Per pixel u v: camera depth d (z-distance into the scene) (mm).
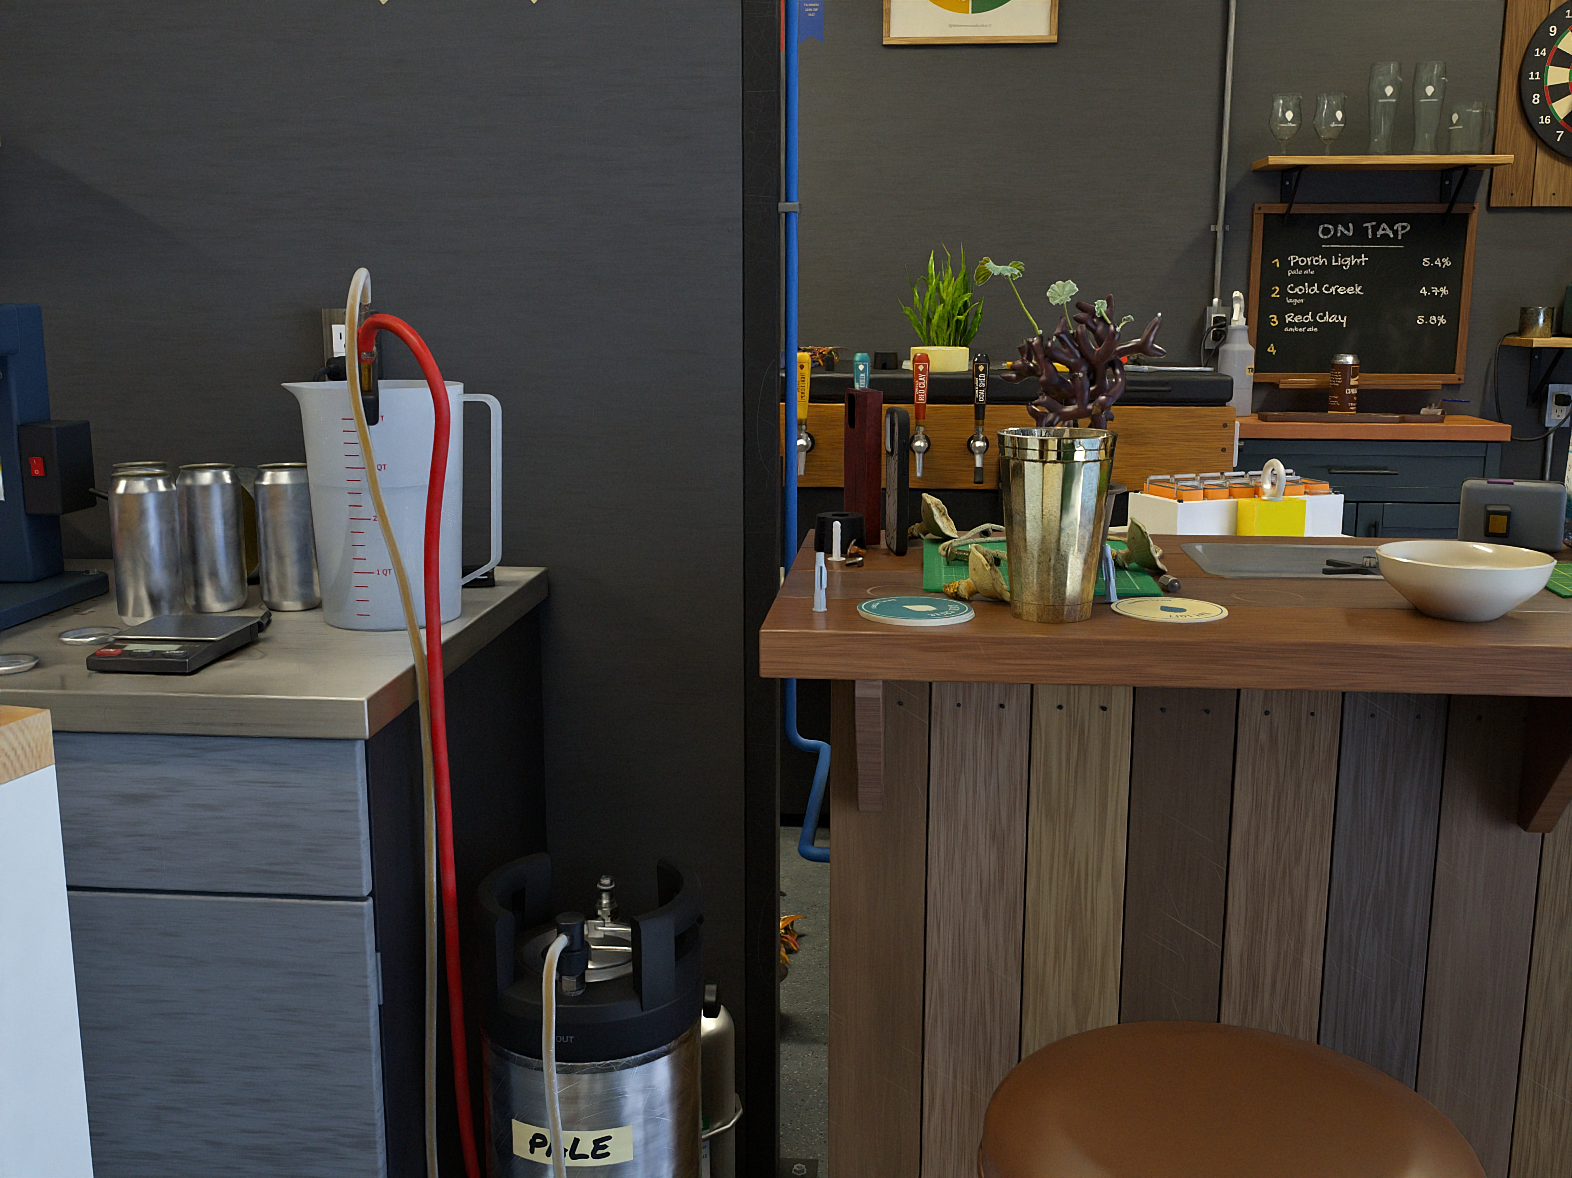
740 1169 2074
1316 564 1653
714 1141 1864
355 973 1362
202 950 1371
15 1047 997
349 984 1364
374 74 1840
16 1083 1000
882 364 3382
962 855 1432
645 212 1843
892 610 1297
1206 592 1408
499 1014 1414
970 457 3263
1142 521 2750
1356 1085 1076
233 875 1354
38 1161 1023
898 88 3856
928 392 3247
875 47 3842
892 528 1617
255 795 1338
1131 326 3917
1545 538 1608
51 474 1656
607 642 1950
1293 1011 1431
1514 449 3892
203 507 1615
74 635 1523
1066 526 1250
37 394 1691
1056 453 1232
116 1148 1417
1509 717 1364
